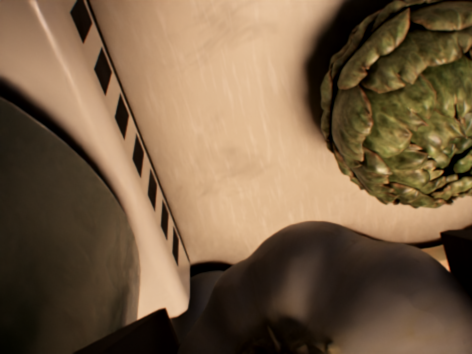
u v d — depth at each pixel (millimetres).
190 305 394
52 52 211
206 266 433
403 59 230
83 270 189
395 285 54
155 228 302
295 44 296
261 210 391
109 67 262
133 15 275
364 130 244
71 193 204
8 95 222
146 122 324
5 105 199
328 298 57
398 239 431
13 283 152
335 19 288
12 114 199
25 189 180
